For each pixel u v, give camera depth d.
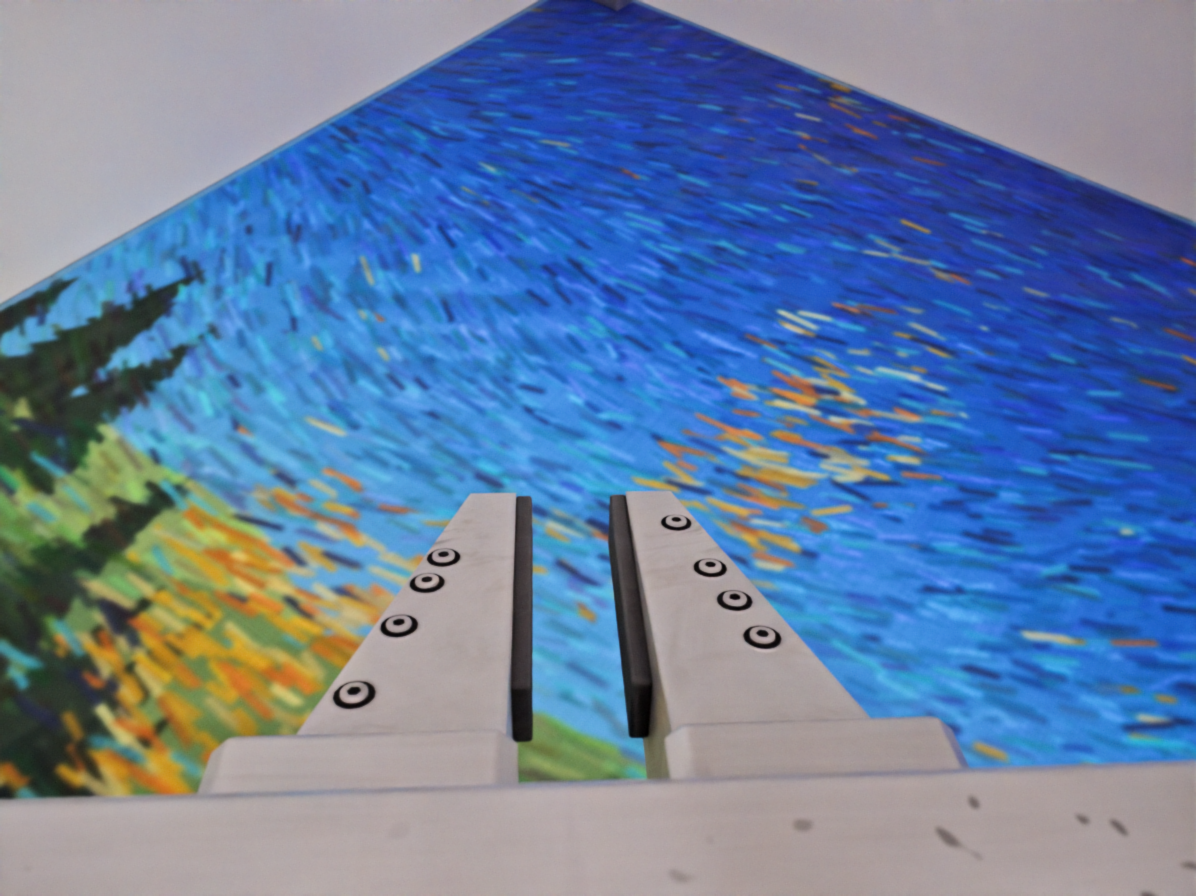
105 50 0.502
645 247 0.591
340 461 0.470
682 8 0.779
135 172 0.553
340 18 0.622
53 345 0.507
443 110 0.675
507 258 0.576
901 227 0.622
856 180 0.652
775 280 0.579
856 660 0.418
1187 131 0.615
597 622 0.422
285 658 0.401
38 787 0.361
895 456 0.495
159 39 0.524
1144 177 0.648
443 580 0.097
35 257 0.527
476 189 0.618
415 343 0.525
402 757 0.070
